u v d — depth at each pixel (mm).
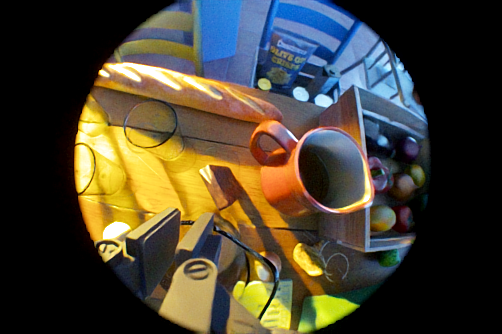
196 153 302
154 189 271
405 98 494
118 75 263
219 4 829
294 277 281
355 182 185
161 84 275
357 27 521
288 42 526
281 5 520
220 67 1266
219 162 307
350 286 296
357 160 183
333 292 287
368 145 310
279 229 299
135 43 485
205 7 811
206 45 1091
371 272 313
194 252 55
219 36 1067
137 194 263
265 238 289
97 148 264
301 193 155
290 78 669
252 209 298
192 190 285
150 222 65
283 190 195
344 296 269
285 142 175
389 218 284
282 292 263
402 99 503
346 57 1661
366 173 172
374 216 296
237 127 333
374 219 294
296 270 285
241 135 330
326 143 202
